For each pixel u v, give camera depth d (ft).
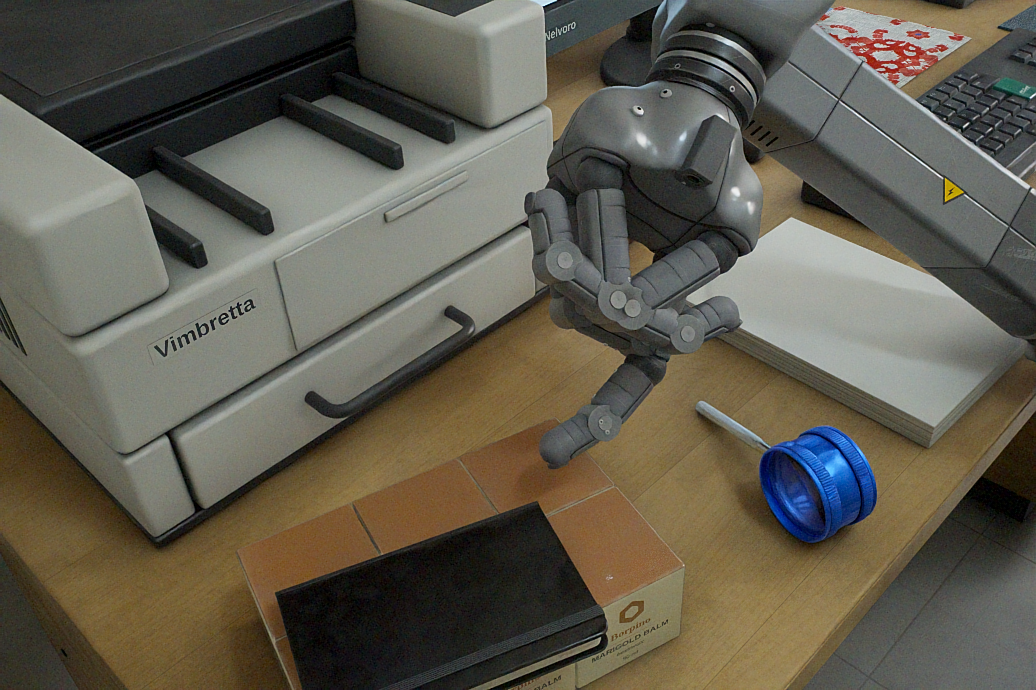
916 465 2.096
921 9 3.996
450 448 2.205
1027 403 2.230
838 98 1.987
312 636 1.549
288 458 2.160
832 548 1.939
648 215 1.705
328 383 2.133
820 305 2.428
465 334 2.234
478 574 1.625
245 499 2.117
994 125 3.073
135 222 1.679
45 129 1.808
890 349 2.288
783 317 2.399
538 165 2.349
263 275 1.904
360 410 2.264
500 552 1.658
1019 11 3.930
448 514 1.793
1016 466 4.854
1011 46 3.506
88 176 1.660
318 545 1.752
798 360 2.288
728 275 2.544
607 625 1.538
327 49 2.352
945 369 2.226
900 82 3.483
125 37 2.159
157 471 1.916
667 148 1.596
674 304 1.770
